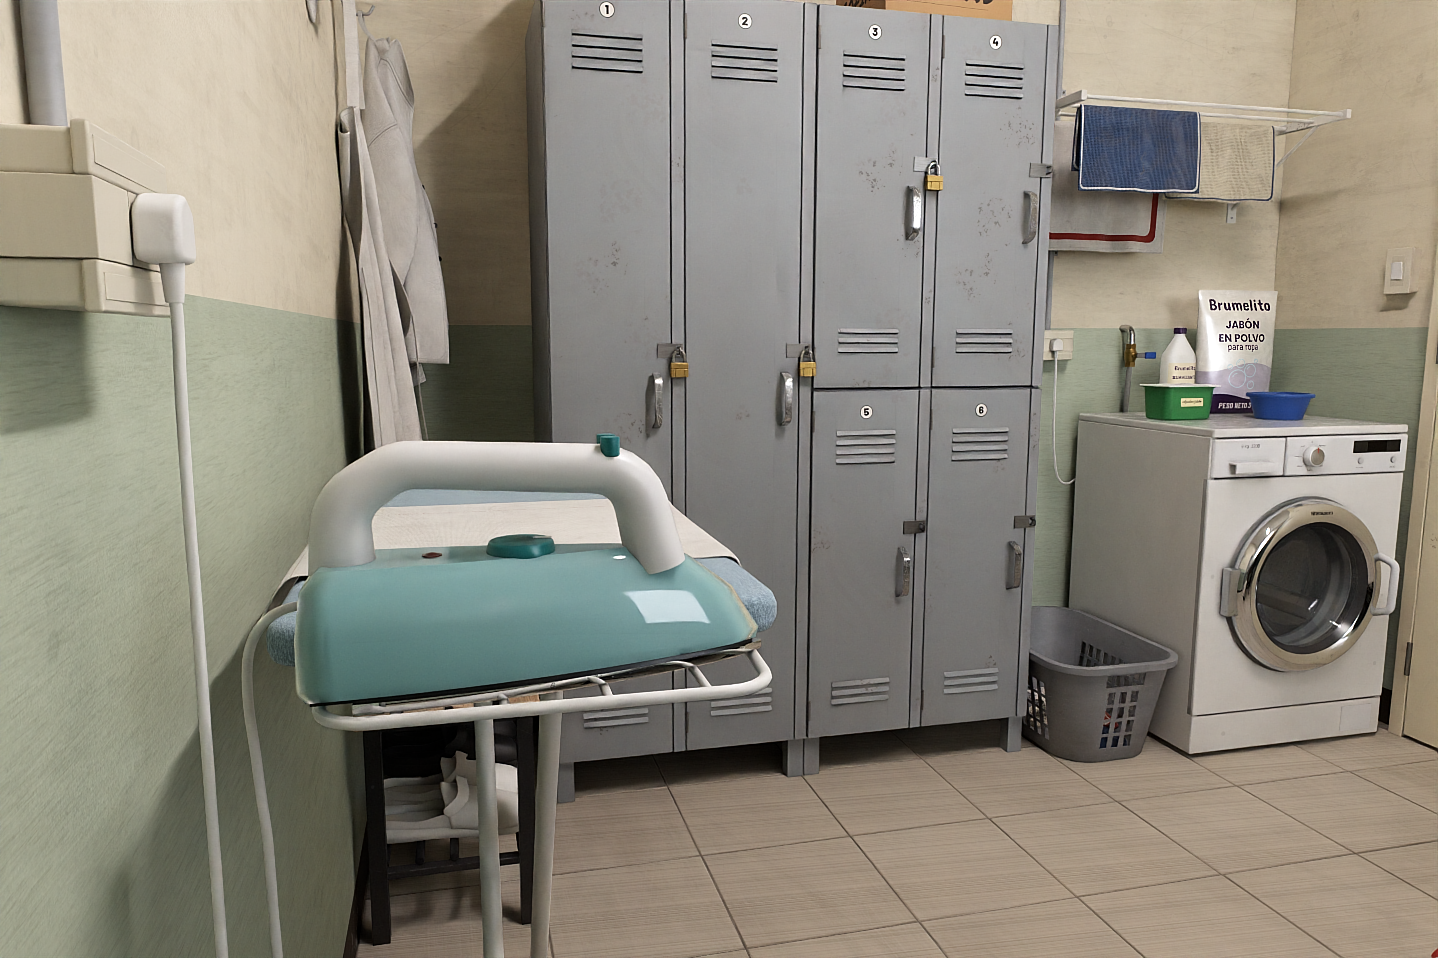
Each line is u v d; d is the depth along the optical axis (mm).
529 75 2395
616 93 2127
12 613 459
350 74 1908
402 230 2236
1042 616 3018
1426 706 2654
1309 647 2587
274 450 1141
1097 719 2518
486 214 2532
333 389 1727
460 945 1785
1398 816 2274
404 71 2261
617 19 2107
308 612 548
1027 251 2417
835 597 2415
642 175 2164
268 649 669
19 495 470
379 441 1873
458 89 2475
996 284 2408
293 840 1175
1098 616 2920
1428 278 2655
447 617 568
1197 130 2665
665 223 2190
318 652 546
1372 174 2804
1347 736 2732
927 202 2336
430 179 2487
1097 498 2905
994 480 2480
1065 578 3107
